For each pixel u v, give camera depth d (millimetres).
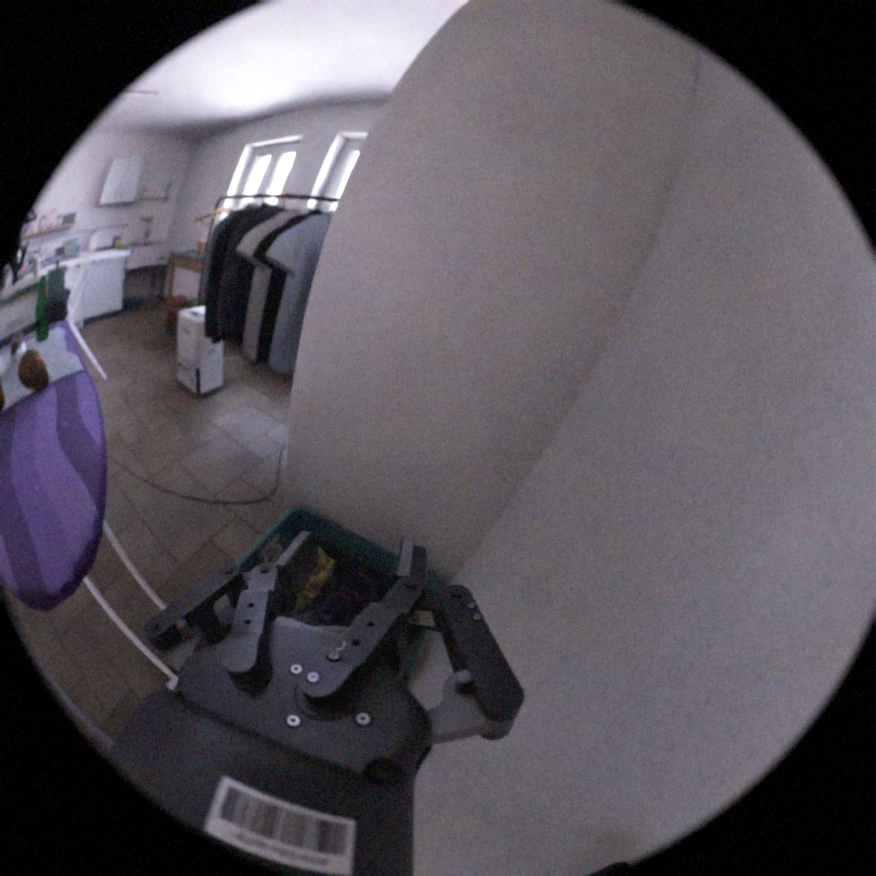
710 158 160
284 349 1150
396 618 81
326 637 74
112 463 765
